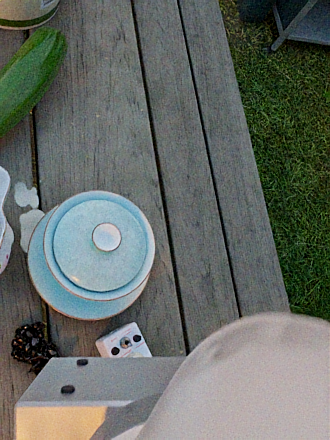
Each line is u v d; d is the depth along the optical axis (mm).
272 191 1489
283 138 1593
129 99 497
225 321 777
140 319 416
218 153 898
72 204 360
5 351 363
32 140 1216
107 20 523
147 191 466
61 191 429
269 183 1496
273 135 1579
